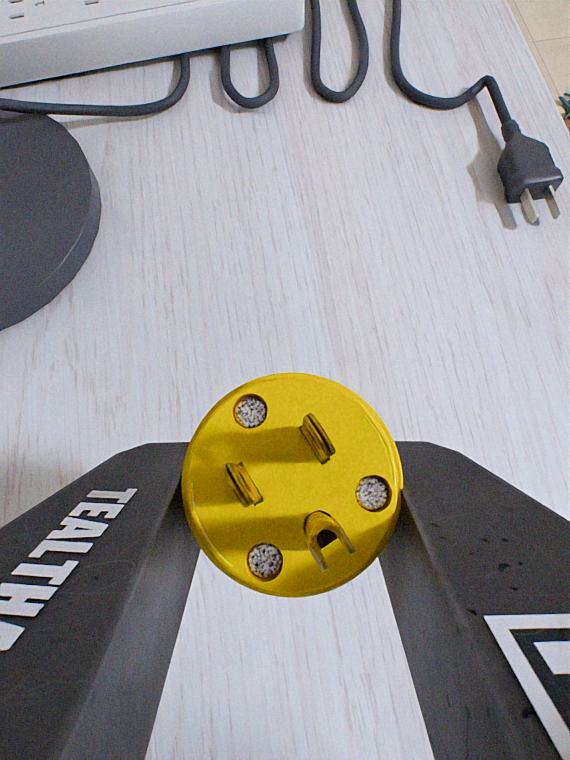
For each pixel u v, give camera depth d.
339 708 0.184
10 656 0.050
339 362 0.229
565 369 0.227
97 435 0.218
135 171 0.265
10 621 0.055
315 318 0.236
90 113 0.263
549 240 0.249
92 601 0.058
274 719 0.183
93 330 0.235
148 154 0.269
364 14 0.302
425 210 0.256
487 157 0.266
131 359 0.230
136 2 0.264
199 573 0.200
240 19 0.273
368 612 0.195
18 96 0.283
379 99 0.280
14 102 0.242
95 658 0.050
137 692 0.061
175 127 0.275
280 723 0.183
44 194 0.241
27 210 0.238
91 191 0.242
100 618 0.055
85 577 0.062
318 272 0.244
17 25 0.262
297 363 0.229
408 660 0.078
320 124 0.274
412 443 0.100
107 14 0.262
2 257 0.230
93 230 0.245
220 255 0.248
